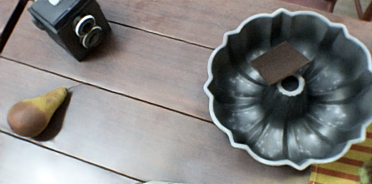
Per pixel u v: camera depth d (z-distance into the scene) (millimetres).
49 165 730
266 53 721
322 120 696
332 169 673
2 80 800
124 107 752
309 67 731
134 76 771
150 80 765
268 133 700
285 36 726
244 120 716
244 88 737
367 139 684
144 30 804
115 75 776
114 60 787
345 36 650
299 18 682
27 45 820
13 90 789
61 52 806
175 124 730
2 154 747
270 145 694
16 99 782
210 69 658
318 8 1110
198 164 702
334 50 696
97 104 760
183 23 798
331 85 715
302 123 692
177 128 728
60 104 754
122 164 716
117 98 760
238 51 724
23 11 850
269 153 685
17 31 834
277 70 642
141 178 704
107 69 782
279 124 694
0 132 763
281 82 652
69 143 740
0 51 850
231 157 700
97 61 791
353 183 663
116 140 732
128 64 781
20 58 812
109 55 792
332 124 690
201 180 692
